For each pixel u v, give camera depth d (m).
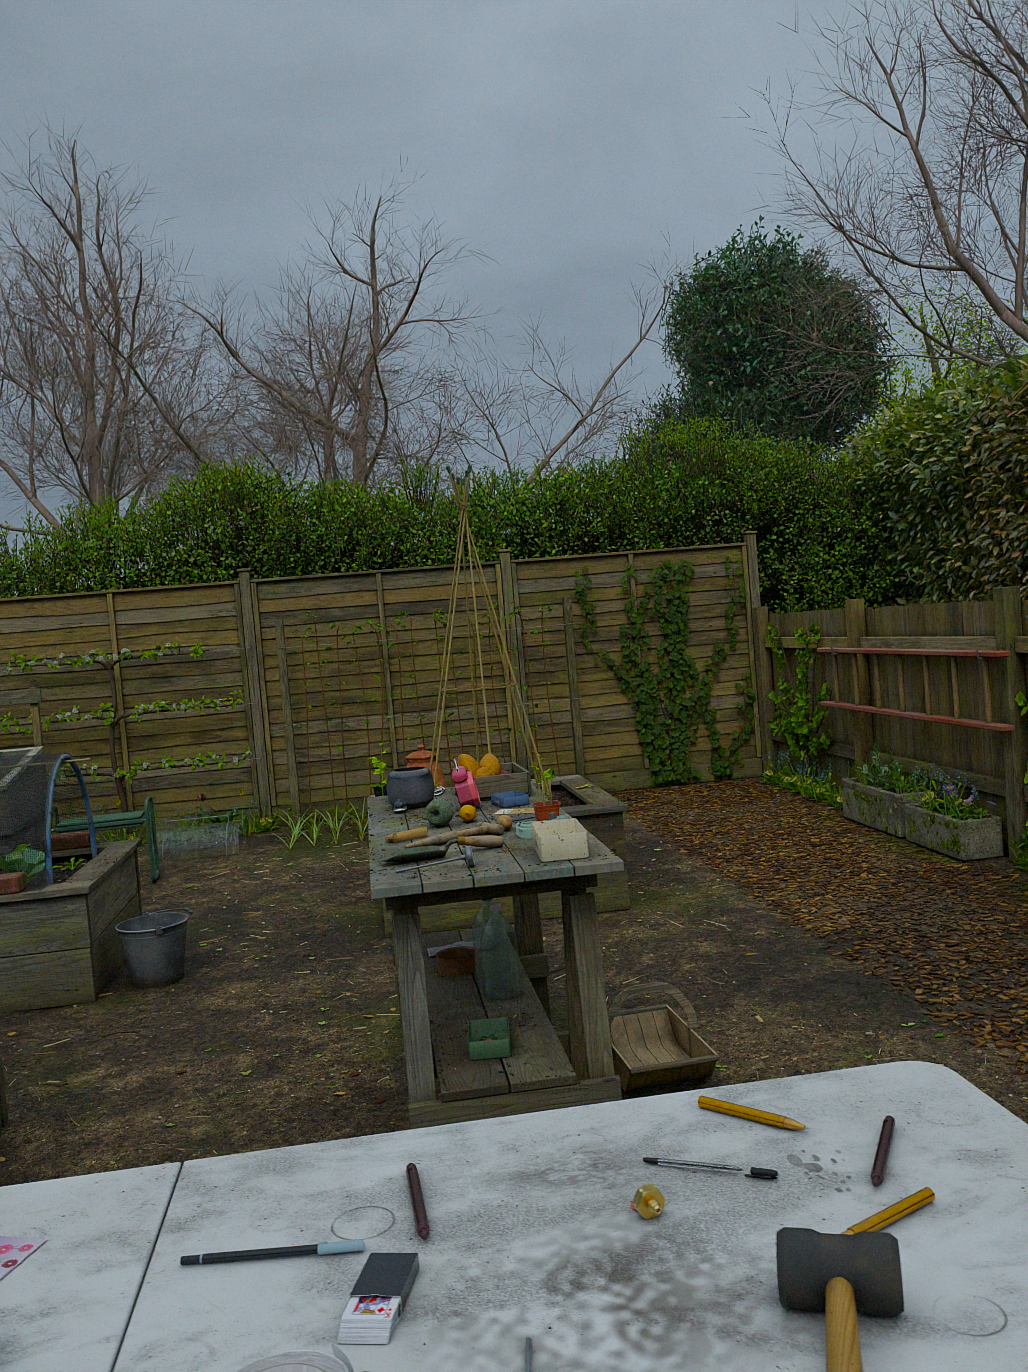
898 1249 0.893
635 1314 0.927
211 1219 1.141
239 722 8.129
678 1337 0.894
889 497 9.163
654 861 5.977
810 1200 1.082
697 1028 3.547
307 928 5.191
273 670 8.152
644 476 9.581
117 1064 3.641
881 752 6.728
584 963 2.592
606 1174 1.166
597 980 2.590
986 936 4.234
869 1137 1.199
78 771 4.965
